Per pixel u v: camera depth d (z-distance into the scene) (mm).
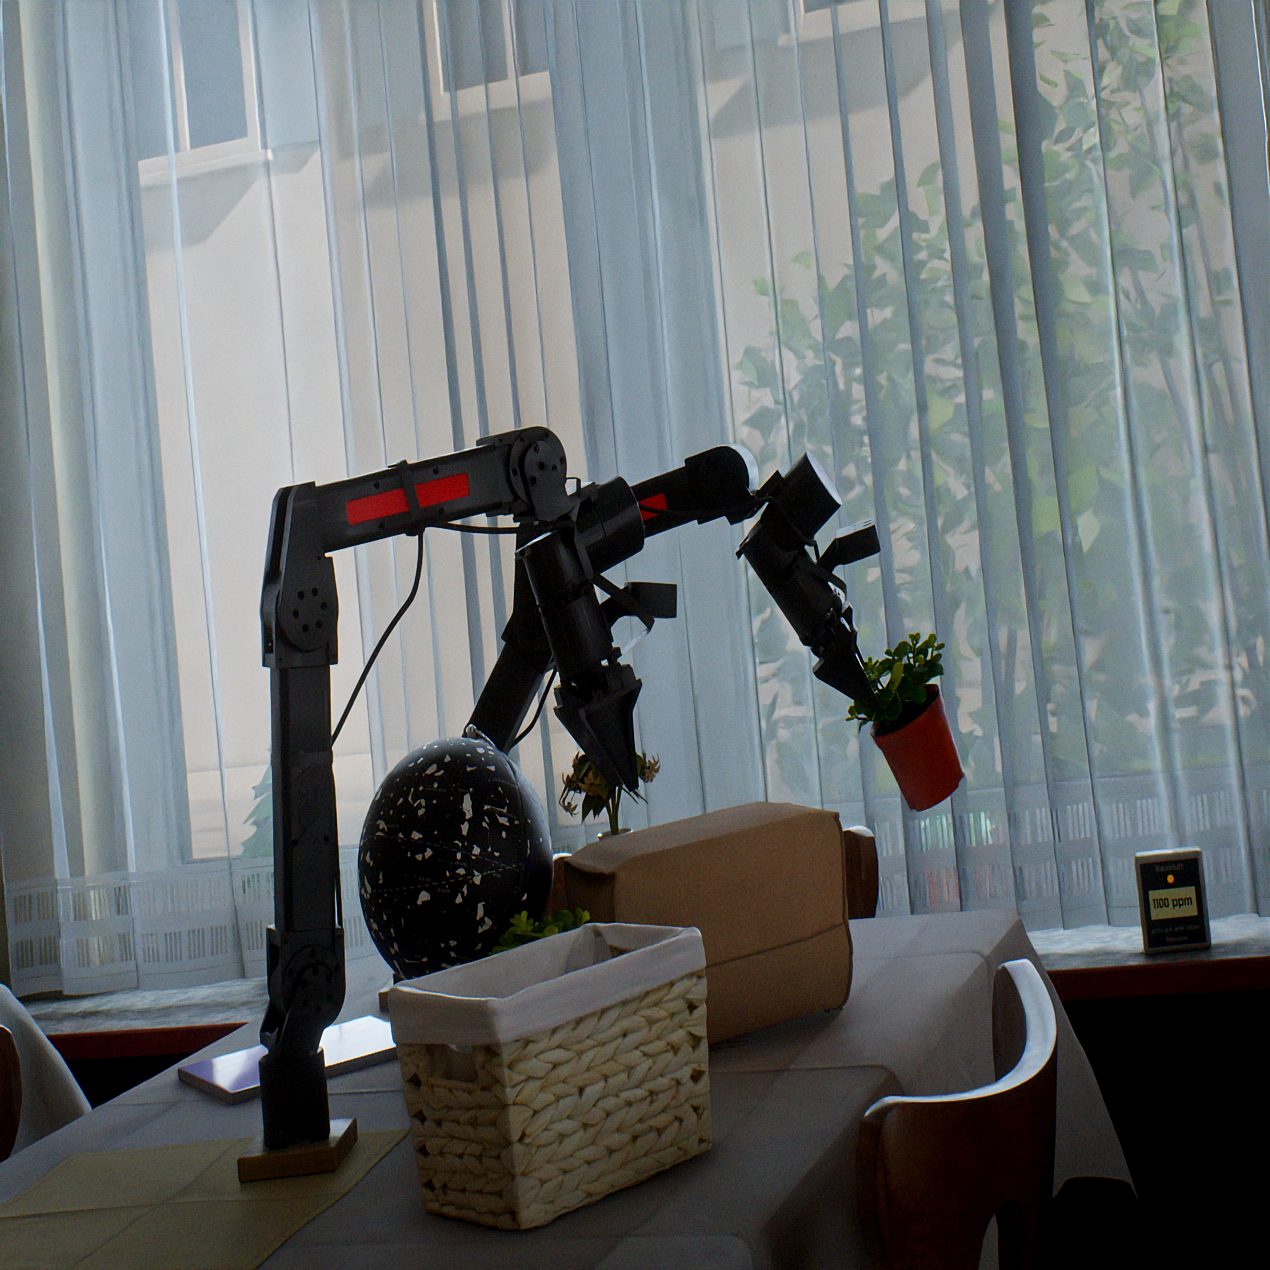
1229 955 3195
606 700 2238
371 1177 2097
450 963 2322
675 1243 1802
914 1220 1759
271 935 2202
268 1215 2030
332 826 2194
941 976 2506
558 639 2293
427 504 2252
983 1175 1811
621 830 2750
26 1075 3273
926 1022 2348
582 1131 1920
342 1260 1885
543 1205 1886
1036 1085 1889
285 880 2175
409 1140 2196
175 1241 1998
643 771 2700
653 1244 1808
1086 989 3238
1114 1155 2795
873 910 2921
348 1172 2119
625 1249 1805
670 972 1987
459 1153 1936
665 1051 1986
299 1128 2151
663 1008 1987
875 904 2922
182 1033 3764
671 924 2288
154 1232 2032
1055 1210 3416
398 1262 1858
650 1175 1964
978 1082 2474
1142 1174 3366
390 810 2350
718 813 2454
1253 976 3156
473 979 2033
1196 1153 3247
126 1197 2152
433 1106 1950
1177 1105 3448
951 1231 1783
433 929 2310
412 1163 2121
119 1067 4115
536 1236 1869
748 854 2324
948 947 2635
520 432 2289
